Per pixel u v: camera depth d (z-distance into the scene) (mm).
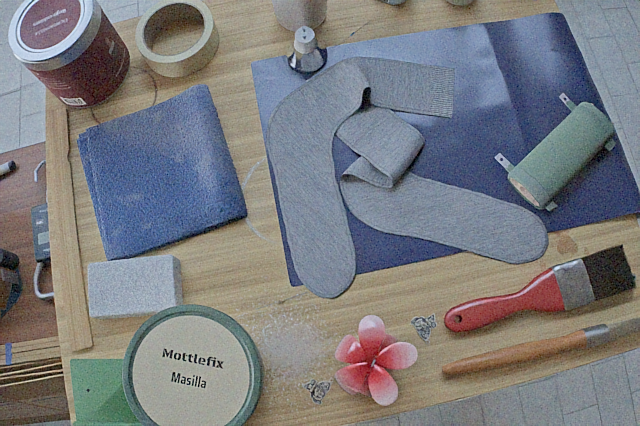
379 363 519
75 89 587
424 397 548
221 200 584
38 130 1456
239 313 574
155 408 461
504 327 562
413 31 649
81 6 535
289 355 562
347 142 612
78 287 579
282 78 636
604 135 581
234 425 455
